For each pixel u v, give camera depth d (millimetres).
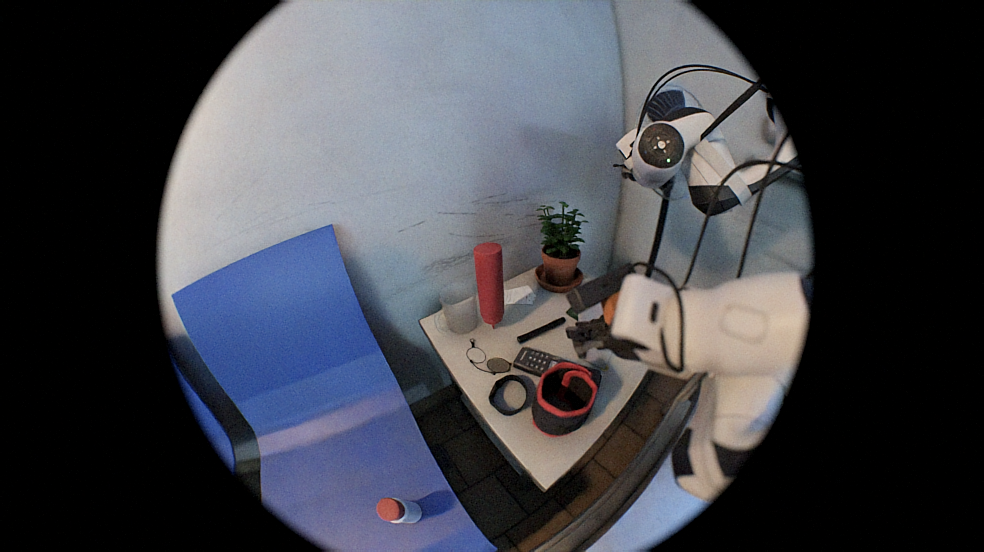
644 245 1052
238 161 216
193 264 192
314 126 291
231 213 238
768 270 451
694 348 123
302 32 177
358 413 379
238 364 245
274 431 268
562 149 690
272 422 276
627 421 616
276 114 233
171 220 133
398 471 277
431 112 416
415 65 346
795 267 316
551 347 422
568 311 512
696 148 198
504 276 743
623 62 711
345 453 292
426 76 371
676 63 501
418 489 246
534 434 266
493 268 384
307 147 300
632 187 1006
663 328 156
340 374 388
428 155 455
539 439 257
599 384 313
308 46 203
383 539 146
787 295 53
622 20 561
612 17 570
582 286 249
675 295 166
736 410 74
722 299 108
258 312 278
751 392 72
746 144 410
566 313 507
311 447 282
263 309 285
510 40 424
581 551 126
